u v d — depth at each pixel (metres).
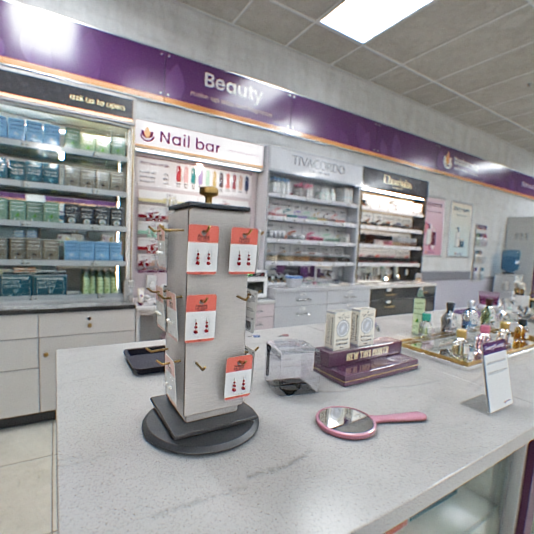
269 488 0.468
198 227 0.521
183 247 0.550
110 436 0.574
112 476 0.475
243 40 3.143
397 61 3.534
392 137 4.288
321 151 3.739
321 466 0.521
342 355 0.900
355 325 0.955
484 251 5.758
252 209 3.315
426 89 4.126
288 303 3.136
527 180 6.367
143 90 2.716
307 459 0.537
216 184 3.098
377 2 2.694
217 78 3.027
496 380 0.734
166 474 0.486
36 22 2.308
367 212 4.138
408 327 1.527
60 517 0.398
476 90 4.064
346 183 3.671
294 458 0.539
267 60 3.293
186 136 2.786
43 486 1.650
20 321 2.073
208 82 2.988
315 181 3.608
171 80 2.821
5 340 2.046
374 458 0.546
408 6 2.719
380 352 0.981
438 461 0.543
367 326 0.959
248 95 3.200
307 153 3.365
